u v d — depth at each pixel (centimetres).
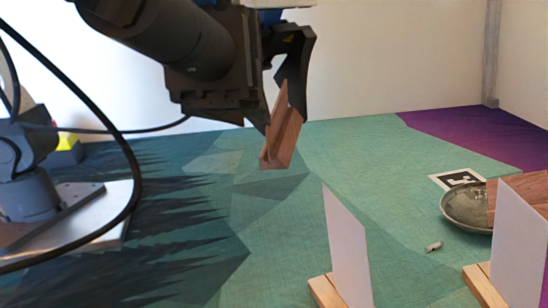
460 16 117.1
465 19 118.1
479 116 120.7
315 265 56.0
